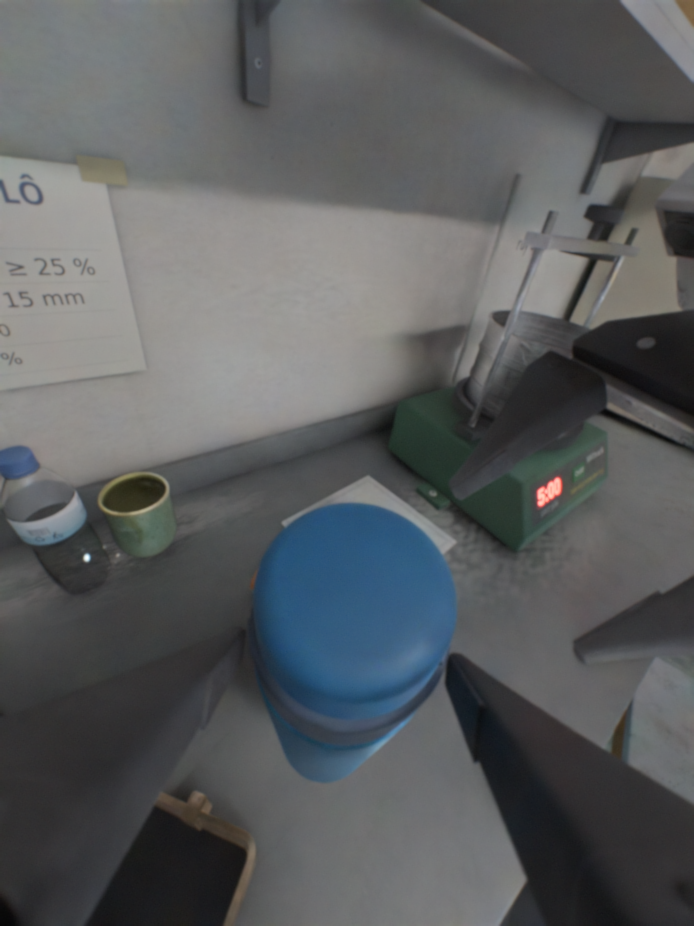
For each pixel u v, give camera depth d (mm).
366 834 313
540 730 75
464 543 599
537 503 564
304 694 87
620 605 542
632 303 955
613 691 439
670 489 812
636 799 58
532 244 439
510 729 74
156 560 497
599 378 149
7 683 363
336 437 760
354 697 82
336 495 646
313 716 93
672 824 53
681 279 184
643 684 569
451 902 288
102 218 367
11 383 397
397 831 317
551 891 52
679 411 129
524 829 61
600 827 52
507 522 574
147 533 458
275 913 272
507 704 84
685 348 132
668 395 131
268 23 351
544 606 523
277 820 313
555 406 153
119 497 483
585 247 477
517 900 708
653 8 343
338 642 85
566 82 581
